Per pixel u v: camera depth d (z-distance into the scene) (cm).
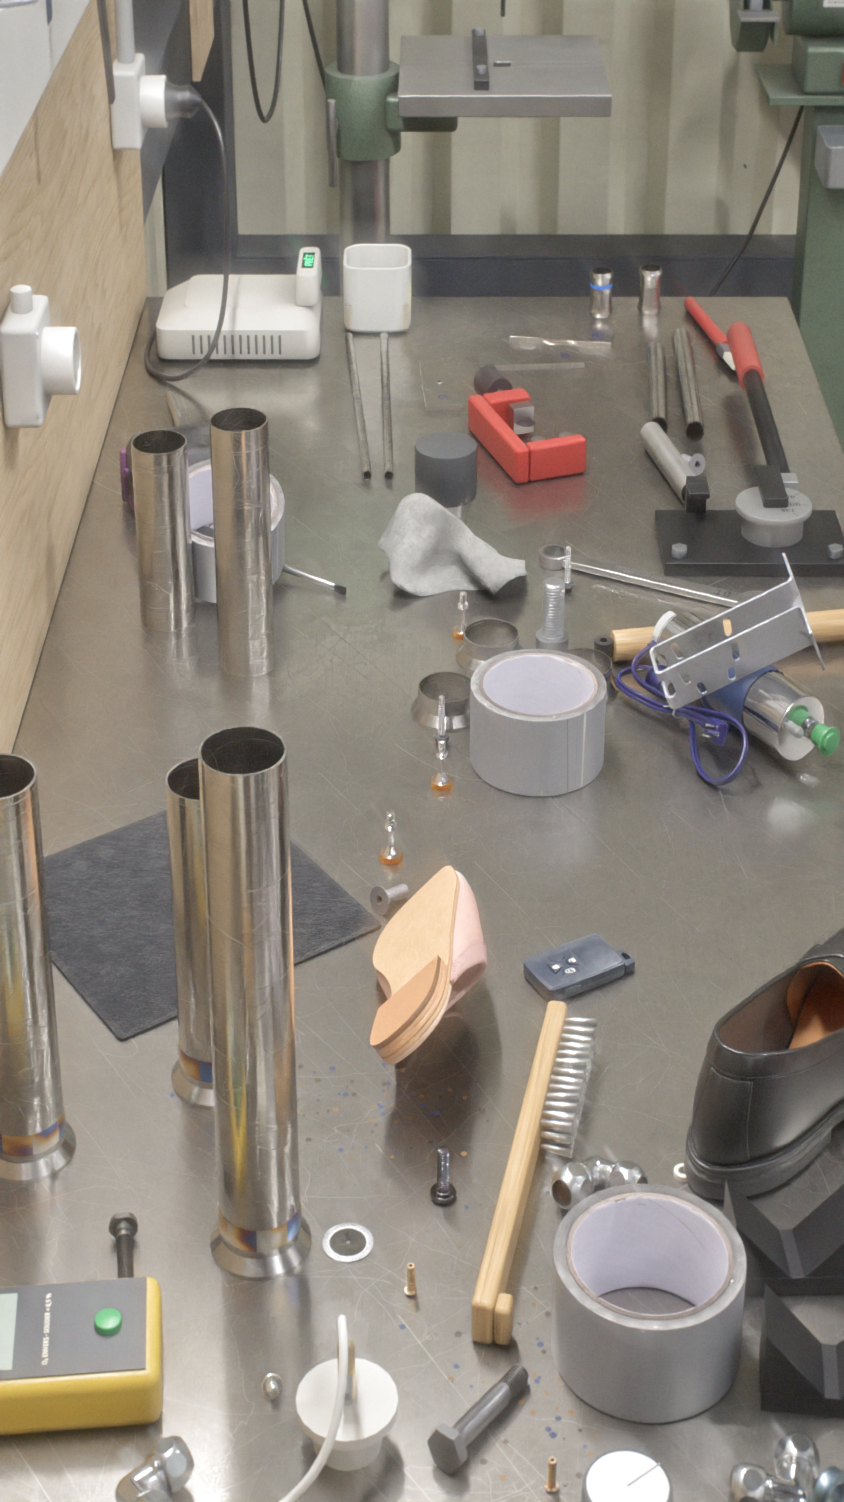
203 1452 127.3
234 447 190.8
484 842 178.0
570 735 181.7
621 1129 149.7
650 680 194.5
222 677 199.8
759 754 188.6
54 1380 127.0
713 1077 141.6
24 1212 143.5
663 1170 146.4
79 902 171.1
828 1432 128.2
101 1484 125.4
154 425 245.4
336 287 412.6
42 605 203.9
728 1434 128.1
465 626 205.3
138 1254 140.3
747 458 237.5
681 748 189.5
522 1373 130.3
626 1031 158.3
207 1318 135.8
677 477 228.4
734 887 172.7
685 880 173.5
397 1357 133.1
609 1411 129.2
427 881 173.6
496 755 183.3
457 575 214.9
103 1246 140.9
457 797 183.4
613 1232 135.5
